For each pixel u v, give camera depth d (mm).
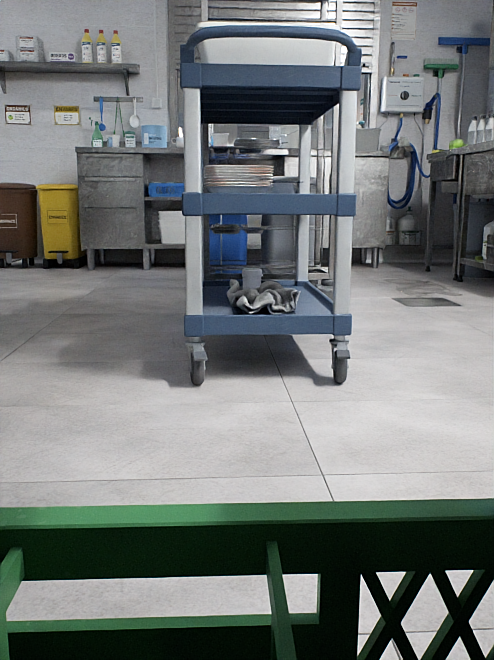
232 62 1721
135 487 1147
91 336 2424
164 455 1292
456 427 1461
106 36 4987
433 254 5506
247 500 1099
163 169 5167
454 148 4117
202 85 1639
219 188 1797
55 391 1722
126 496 1112
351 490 1139
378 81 5193
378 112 5243
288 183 2144
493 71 5167
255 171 1788
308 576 877
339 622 250
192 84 1632
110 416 1524
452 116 5288
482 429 1449
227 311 1940
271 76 1644
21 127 5076
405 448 1335
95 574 232
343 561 236
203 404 1618
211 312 1921
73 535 229
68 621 250
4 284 3915
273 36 1581
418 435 1410
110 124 5117
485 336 2459
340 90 1670
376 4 5029
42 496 1110
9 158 5115
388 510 240
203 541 232
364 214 4831
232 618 252
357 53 1637
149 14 4977
